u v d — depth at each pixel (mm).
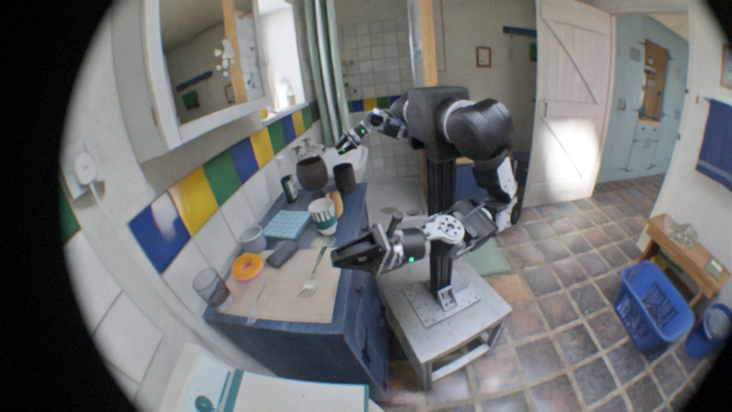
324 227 672
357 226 737
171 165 404
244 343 491
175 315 334
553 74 1549
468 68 2229
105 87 174
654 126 2068
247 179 760
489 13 1941
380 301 1087
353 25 1932
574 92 1622
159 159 362
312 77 1523
